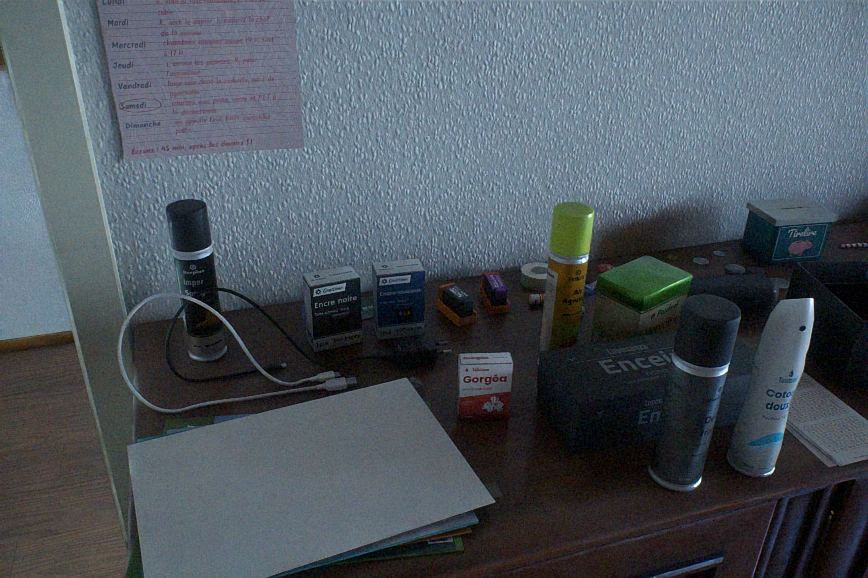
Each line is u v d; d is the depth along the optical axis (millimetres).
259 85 889
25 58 789
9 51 782
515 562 635
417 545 641
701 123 1117
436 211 1045
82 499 2328
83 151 849
